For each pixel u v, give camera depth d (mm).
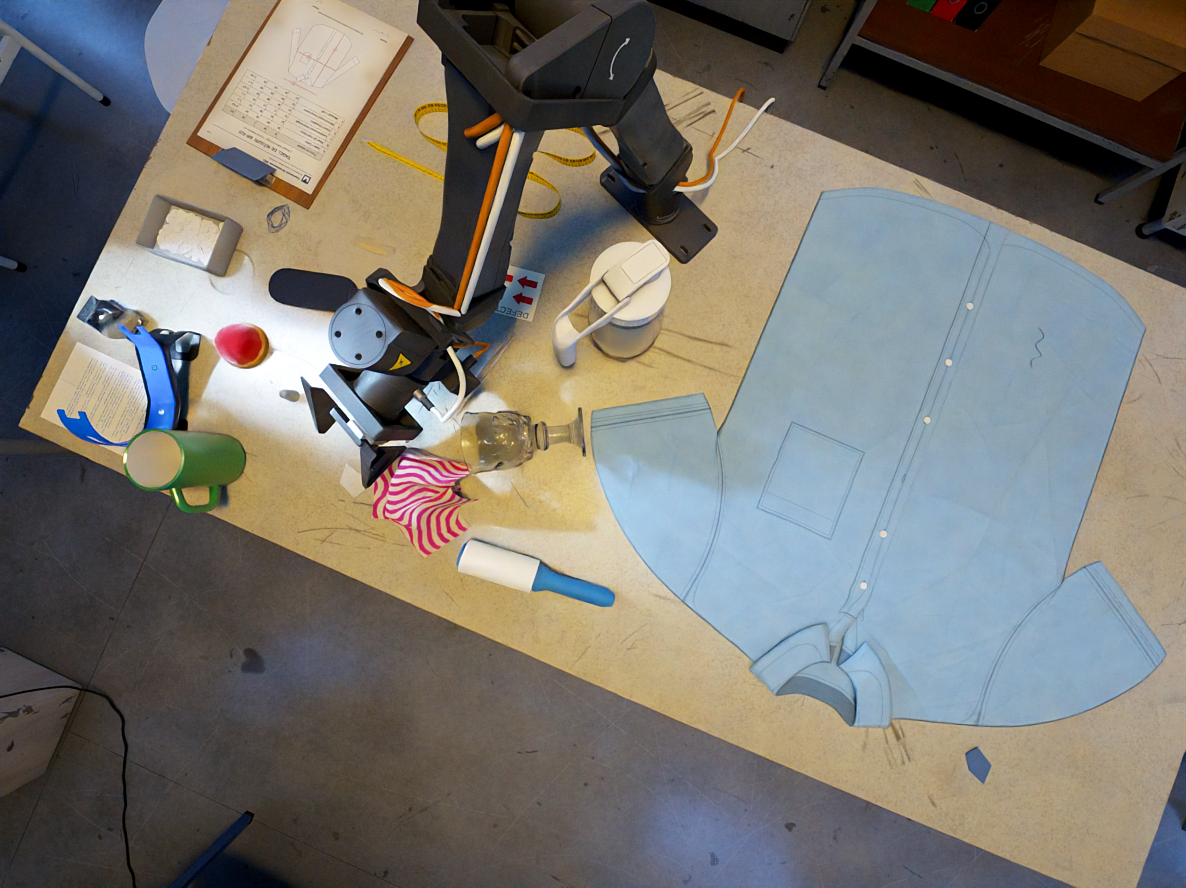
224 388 619
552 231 630
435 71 644
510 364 620
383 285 373
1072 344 616
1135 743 590
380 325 365
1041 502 605
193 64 1534
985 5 1242
